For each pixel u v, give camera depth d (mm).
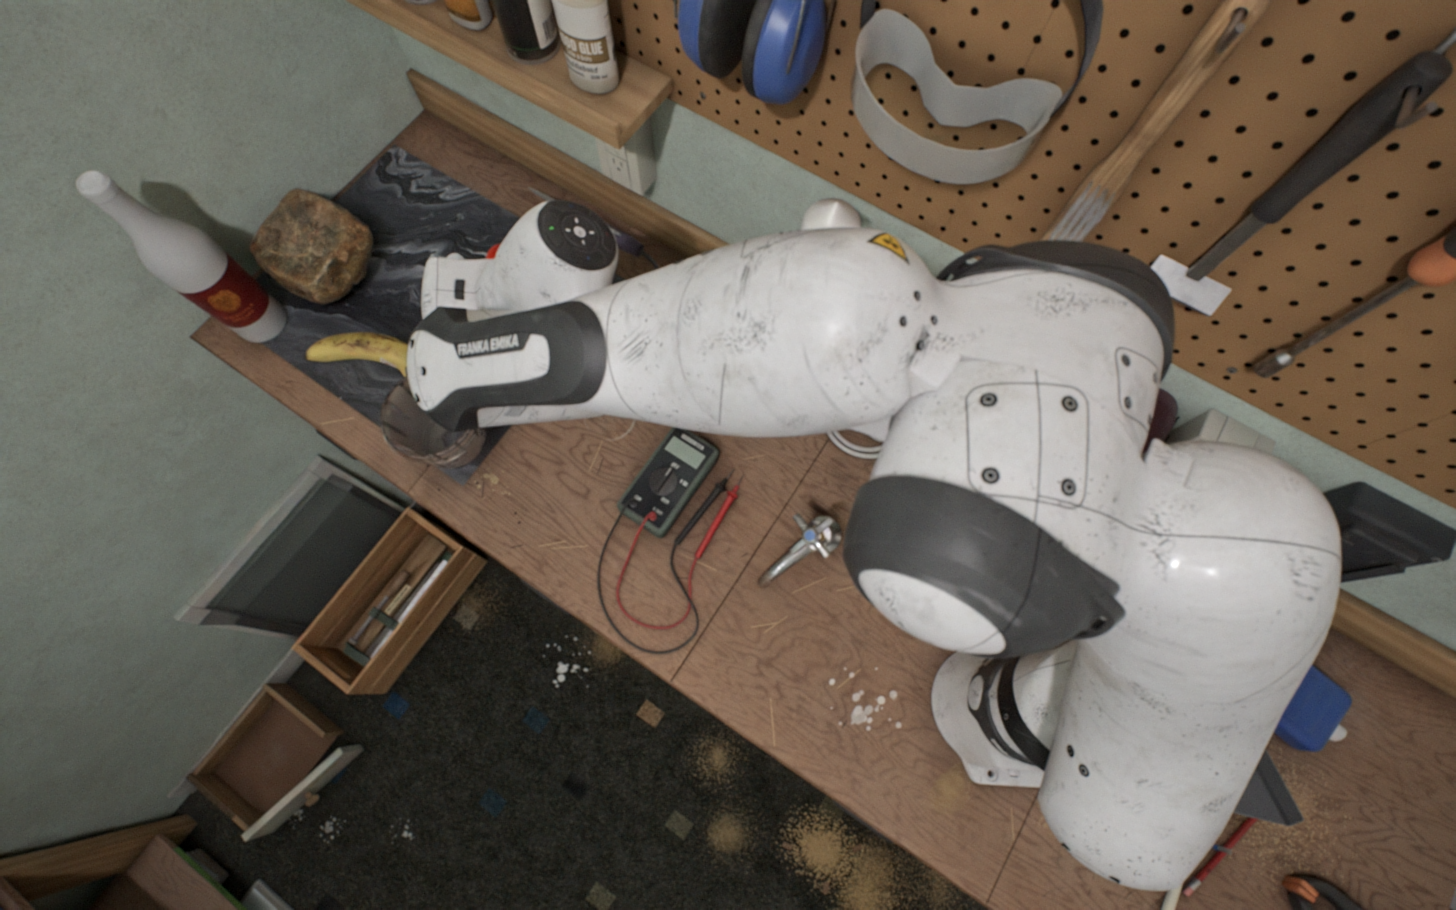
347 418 928
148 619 1196
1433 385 504
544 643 1705
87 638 1108
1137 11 418
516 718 1646
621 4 661
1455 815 764
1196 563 268
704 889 1526
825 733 795
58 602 1028
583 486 895
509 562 863
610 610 843
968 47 497
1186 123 454
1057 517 253
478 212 1037
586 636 1710
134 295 881
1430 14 346
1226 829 760
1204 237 511
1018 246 323
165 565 1163
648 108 696
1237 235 469
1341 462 636
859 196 689
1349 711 801
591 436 918
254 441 1183
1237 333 562
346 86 975
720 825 1569
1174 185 492
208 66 813
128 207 736
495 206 1041
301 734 1623
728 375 319
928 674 816
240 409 1121
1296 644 280
